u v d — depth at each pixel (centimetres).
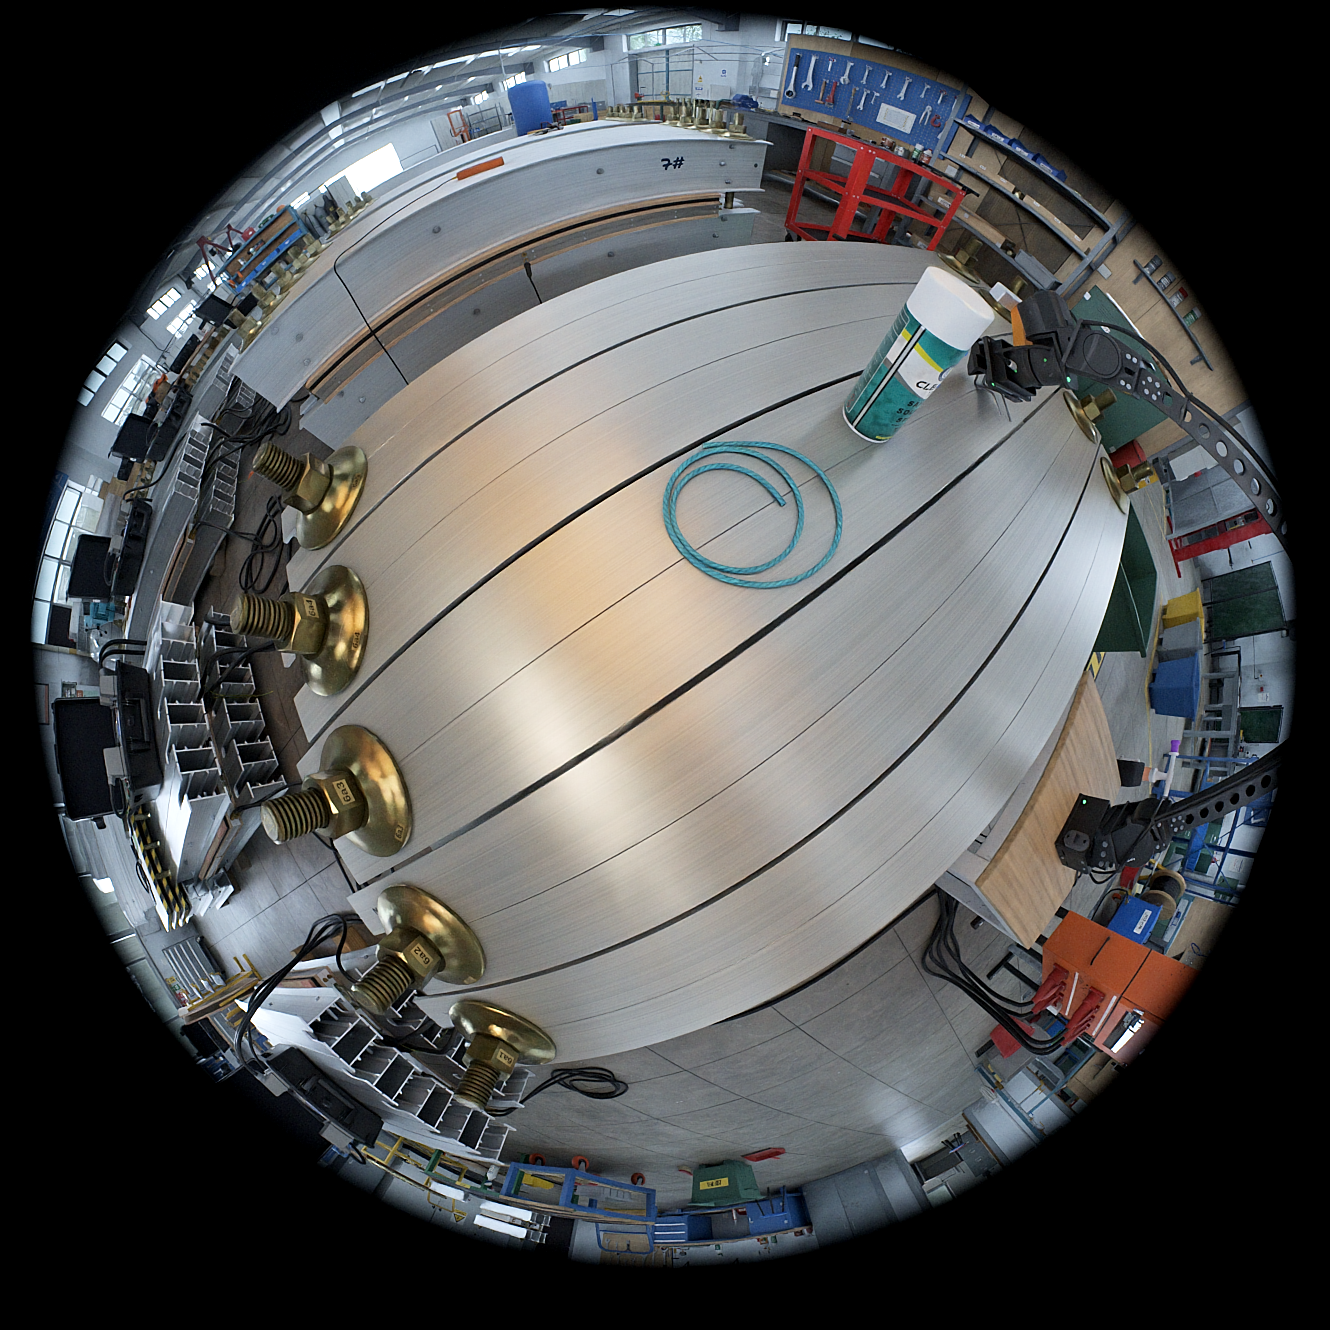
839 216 70.7
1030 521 28.5
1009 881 26.1
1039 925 24.2
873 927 24.0
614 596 27.5
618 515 28.2
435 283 53.2
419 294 53.2
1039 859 26.1
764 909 24.6
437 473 28.9
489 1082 13.7
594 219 57.8
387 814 24.1
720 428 29.1
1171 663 67.5
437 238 41.9
